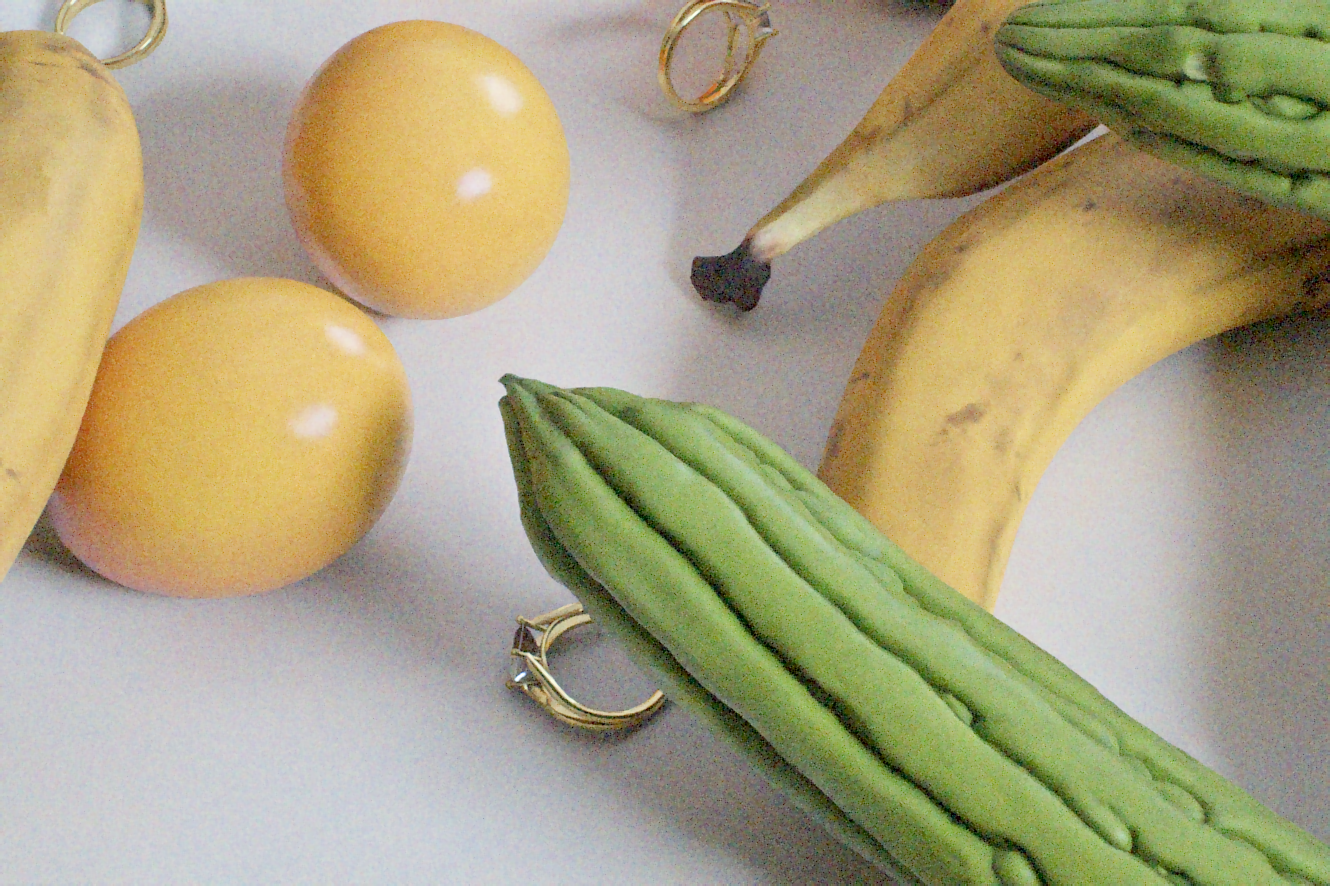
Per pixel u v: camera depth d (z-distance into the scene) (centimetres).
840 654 32.0
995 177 40.9
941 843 31.7
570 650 38.4
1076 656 38.1
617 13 47.3
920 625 32.4
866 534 33.5
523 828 36.5
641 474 33.0
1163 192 39.5
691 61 46.5
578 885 35.9
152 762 37.4
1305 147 34.7
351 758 37.4
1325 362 41.5
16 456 34.6
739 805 36.7
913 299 38.5
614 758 37.2
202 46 47.2
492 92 40.1
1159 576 38.9
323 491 36.4
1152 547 39.3
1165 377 41.4
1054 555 39.3
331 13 47.6
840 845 36.2
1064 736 31.8
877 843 32.6
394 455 37.2
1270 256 40.0
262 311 36.6
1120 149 40.0
